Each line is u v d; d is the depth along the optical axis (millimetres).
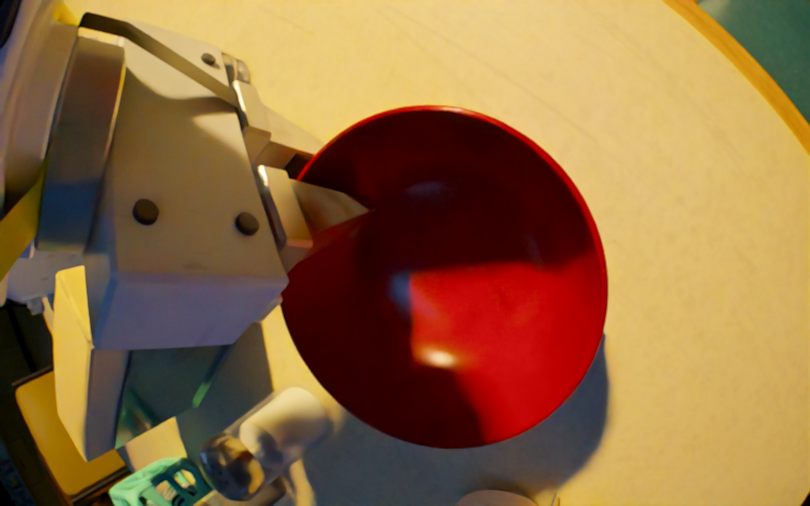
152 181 80
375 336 182
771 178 131
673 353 162
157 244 73
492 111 180
